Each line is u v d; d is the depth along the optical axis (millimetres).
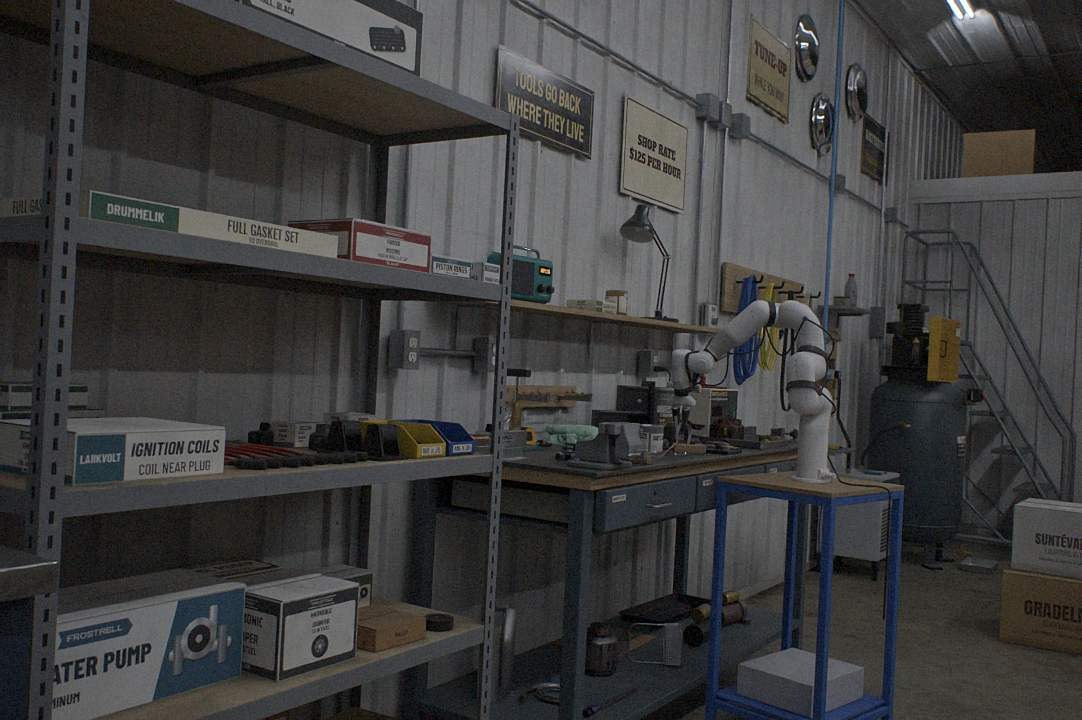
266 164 2500
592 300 3552
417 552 2957
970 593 5720
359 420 2549
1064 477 6619
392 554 2958
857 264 6832
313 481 1999
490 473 2556
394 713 2995
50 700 1550
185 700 1873
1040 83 8017
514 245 3223
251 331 2479
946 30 6927
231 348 2433
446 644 2382
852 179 6654
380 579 2904
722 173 4786
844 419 6717
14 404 1830
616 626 3908
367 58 2077
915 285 7499
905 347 6502
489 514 2554
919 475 6393
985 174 7765
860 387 7019
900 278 7817
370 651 2238
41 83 2010
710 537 4924
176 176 2280
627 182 4018
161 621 1863
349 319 2767
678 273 4497
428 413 3069
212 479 1795
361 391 2783
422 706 2935
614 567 4110
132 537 2224
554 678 3224
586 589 2673
